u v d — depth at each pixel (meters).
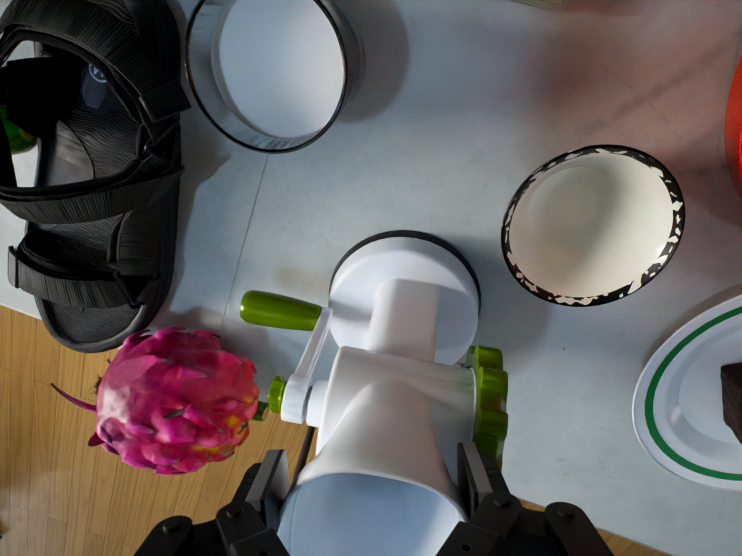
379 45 0.307
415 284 0.339
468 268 0.363
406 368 0.256
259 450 1.548
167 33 0.303
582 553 0.132
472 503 0.167
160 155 0.288
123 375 0.352
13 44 0.265
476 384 0.248
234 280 0.400
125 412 0.340
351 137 0.336
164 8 0.301
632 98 0.304
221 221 0.377
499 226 0.352
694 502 0.450
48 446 1.661
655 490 0.449
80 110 0.321
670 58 0.292
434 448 0.203
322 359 0.426
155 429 0.338
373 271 0.344
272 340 0.423
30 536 1.923
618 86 0.302
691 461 0.408
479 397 0.236
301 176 0.353
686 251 0.344
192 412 0.342
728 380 0.366
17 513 1.862
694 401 0.393
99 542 1.886
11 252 0.345
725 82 0.294
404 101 0.321
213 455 0.383
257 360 0.435
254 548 0.133
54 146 0.336
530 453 0.447
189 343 0.380
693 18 0.281
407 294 0.330
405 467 0.173
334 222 0.366
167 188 0.311
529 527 0.151
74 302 0.354
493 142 0.326
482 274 0.371
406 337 0.298
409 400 0.236
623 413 0.414
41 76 0.287
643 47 0.291
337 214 0.363
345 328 0.368
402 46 0.306
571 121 0.314
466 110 0.319
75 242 0.374
